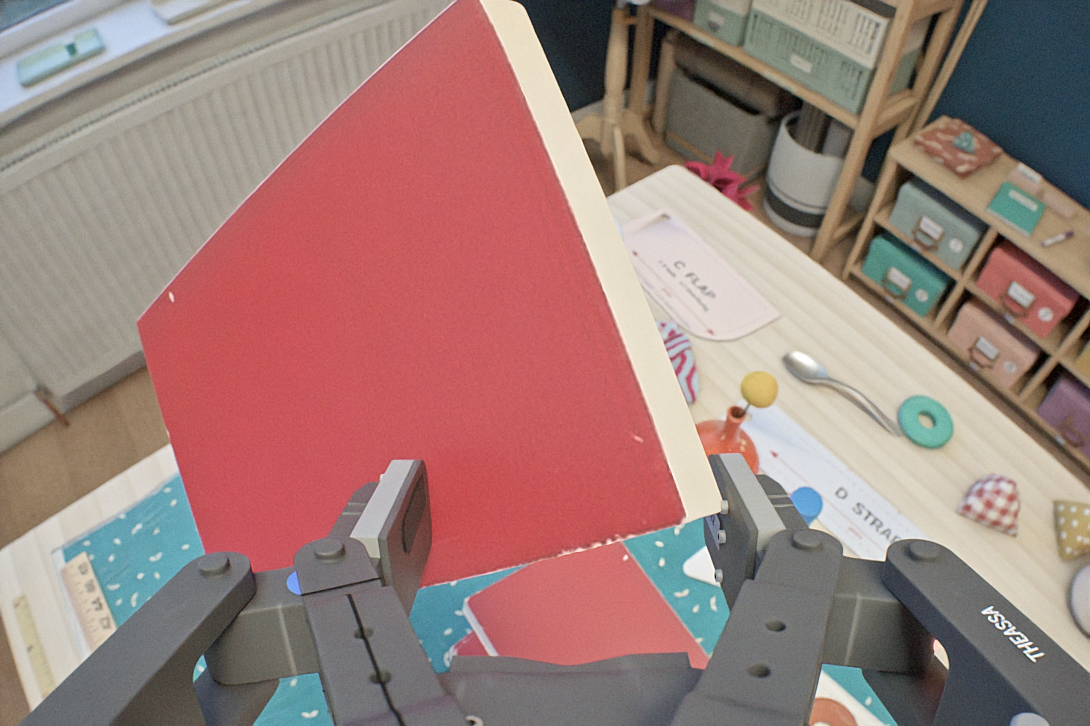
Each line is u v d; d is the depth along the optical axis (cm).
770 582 9.8
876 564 10.9
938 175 159.5
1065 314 161.3
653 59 239.1
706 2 188.0
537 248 13.1
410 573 13.3
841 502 59.0
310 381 17.4
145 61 130.1
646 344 13.0
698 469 13.0
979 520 57.2
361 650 7.8
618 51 181.9
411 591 13.3
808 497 49.0
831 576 9.8
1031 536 56.7
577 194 13.0
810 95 175.4
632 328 12.8
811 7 161.9
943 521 57.9
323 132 16.0
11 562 53.2
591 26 209.6
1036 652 7.6
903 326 192.6
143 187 139.7
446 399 14.9
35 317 139.1
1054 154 157.7
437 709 6.6
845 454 62.1
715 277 74.9
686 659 8.6
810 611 8.3
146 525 56.3
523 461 13.9
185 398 21.3
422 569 14.4
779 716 6.3
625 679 8.1
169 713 8.0
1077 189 156.9
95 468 160.0
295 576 11.0
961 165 158.1
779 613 8.3
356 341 16.2
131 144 131.8
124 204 139.1
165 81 132.8
